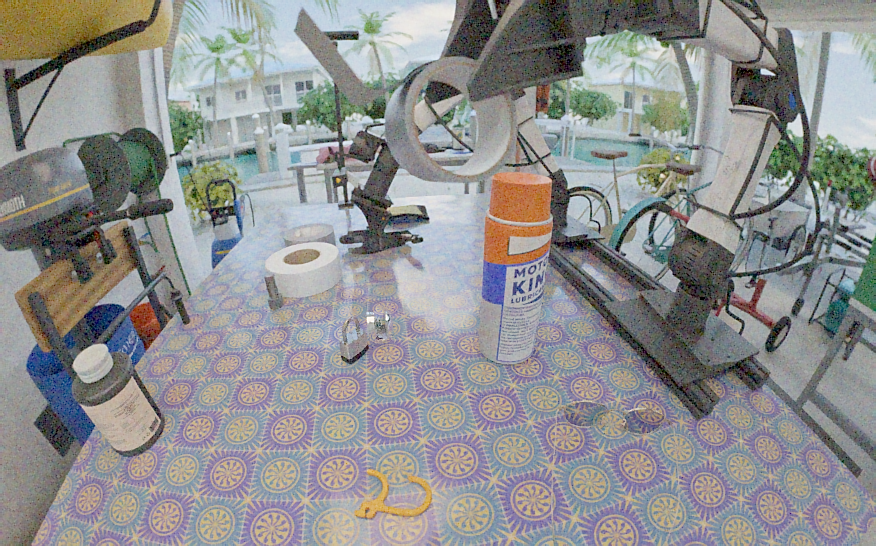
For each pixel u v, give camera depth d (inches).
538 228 14.33
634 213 74.68
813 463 8.52
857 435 24.90
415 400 15.64
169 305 75.47
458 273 27.59
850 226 86.57
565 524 9.69
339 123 42.23
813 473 8.10
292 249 27.44
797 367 51.50
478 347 19.17
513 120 7.80
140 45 38.11
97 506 7.98
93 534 6.82
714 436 11.81
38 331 19.67
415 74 7.43
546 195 14.10
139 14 29.12
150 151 53.25
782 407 12.06
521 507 10.52
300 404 15.17
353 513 10.38
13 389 23.84
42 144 31.57
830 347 32.83
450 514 10.44
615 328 19.91
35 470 23.42
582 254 30.71
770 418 11.72
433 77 7.73
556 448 12.78
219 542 8.49
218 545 8.37
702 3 7.98
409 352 18.88
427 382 16.74
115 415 10.05
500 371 17.32
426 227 37.83
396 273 27.76
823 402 32.93
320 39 5.78
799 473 8.45
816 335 59.62
